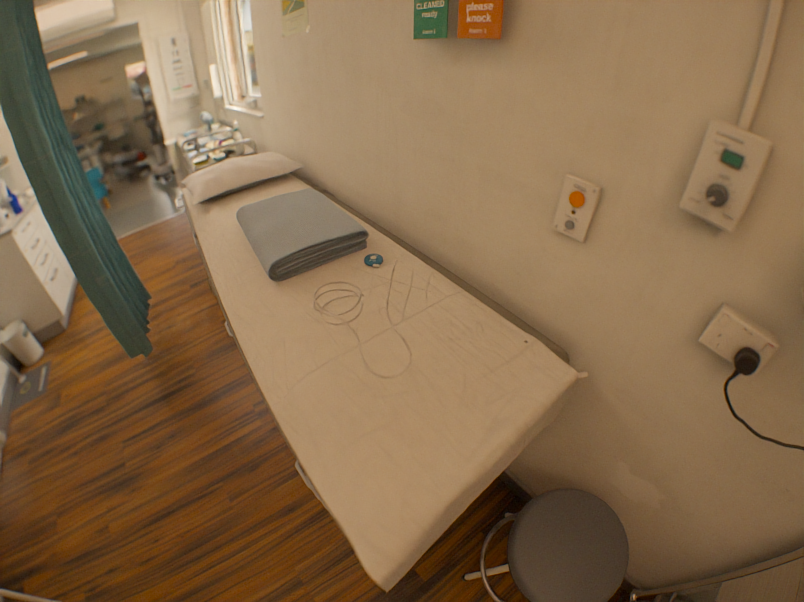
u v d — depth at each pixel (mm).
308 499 1141
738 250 353
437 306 738
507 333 676
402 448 488
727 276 380
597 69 413
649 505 647
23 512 790
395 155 929
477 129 664
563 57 445
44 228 1704
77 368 1511
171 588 782
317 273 829
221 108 2573
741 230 340
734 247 357
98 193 3308
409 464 468
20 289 1386
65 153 930
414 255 938
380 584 357
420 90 735
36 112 651
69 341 1674
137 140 5959
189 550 911
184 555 892
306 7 926
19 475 915
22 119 612
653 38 322
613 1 333
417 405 543
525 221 674
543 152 568
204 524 1004
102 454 1140
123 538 877
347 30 829
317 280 806
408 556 387
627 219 491
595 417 717
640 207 463
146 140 6113
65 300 1792
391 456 475
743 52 236
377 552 378
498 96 583
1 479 857
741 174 289
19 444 1039
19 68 528
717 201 318
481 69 580
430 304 743
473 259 858
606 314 599
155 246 2647
